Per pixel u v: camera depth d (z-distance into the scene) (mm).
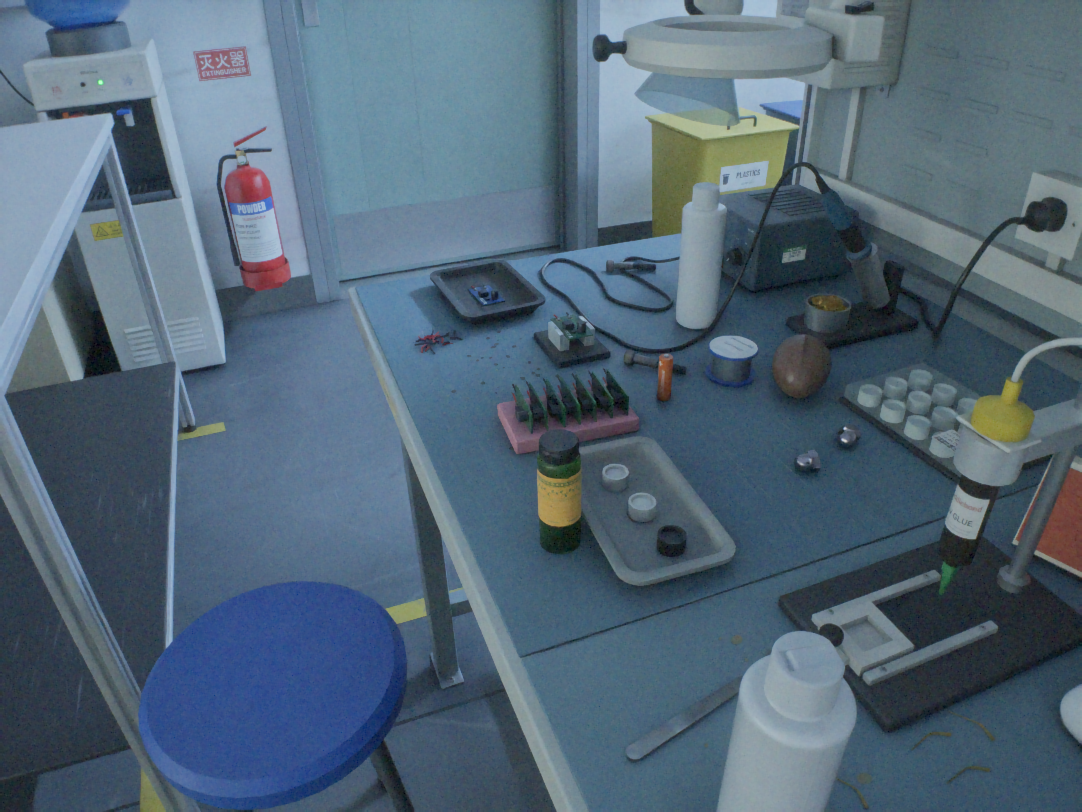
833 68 959
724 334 930
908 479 687
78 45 1972
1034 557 599
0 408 775
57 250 1126
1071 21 768
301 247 2773
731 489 682
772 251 994
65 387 1962
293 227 2728
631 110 2964
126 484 1611
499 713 1392
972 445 454
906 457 715
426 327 964
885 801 436
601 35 525
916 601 552
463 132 2935
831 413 780
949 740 467
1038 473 688
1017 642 517
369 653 900
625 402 754
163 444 1734
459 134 2933
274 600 973
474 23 2752
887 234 1084
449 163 2975
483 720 1380
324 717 827
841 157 1137
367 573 1700
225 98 2446
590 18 2729
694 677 516
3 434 780
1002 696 492
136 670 1202
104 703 1149
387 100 2778
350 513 1873
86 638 942
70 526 1499
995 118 880
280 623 939
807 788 328
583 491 677
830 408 788
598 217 3142
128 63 1988
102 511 1537
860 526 637
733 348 828
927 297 1014
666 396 803
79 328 2421
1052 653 509
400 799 955
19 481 811
